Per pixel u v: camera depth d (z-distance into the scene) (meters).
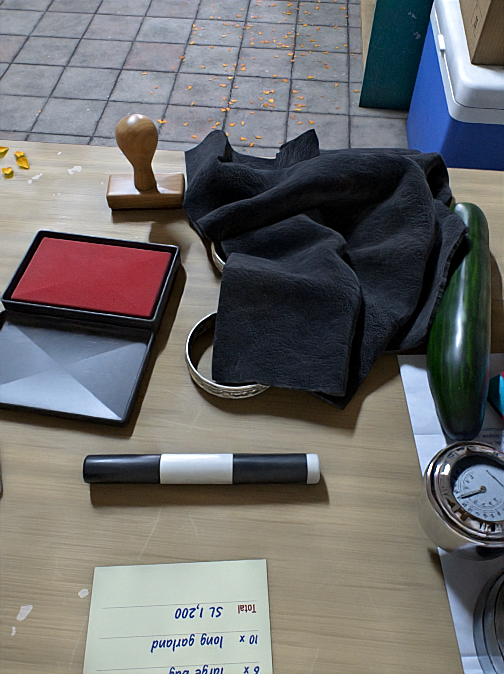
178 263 0.425
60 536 0.312
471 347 0.342
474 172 0.503
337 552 0.308
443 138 1.335
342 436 0.349
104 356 0.379
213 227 0.417
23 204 0.473
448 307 0.368
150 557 0.306
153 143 0.424
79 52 2.092
